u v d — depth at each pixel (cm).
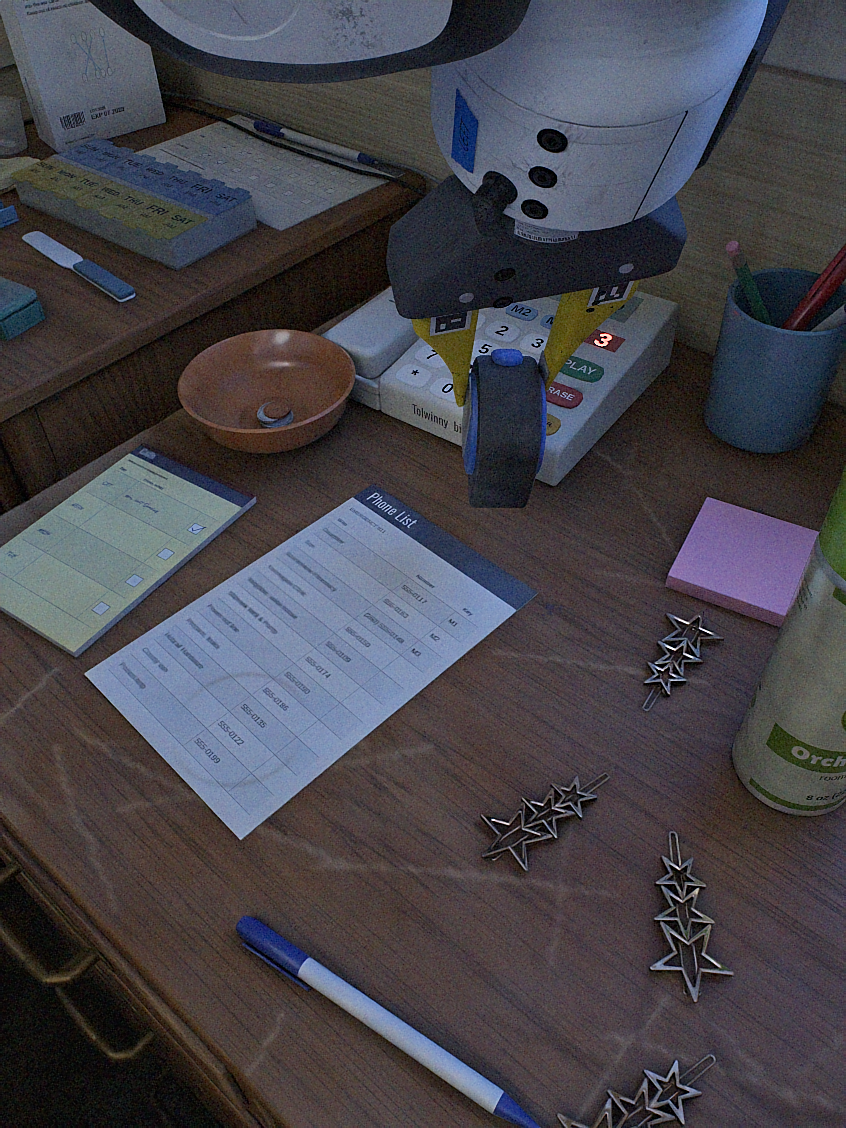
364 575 54.9
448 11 19.1
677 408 65.6
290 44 19.9
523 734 47.1
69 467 66.5
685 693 48.6
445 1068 35.7
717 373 60.5
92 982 111.3
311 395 66.0
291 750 46.6
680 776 45.2
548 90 23.0
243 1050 37.1
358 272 80.3
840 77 53.9
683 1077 36.0
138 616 53.2
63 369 60.8
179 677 50.0
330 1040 37.3
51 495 60.7
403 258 34.9
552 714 47.9
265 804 44.6
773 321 62.3
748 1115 35.1
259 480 61.3
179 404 71.7
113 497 59.5
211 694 49.1
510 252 33.3
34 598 53.6
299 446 60.9
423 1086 36.0
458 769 45.8
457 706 48.4
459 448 63.1
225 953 39.8
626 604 53.0
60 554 56.1
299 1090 36.1
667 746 46.4
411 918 40.7
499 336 64.9
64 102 82.2
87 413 65.5
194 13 19.4
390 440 63.9
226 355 65.9
